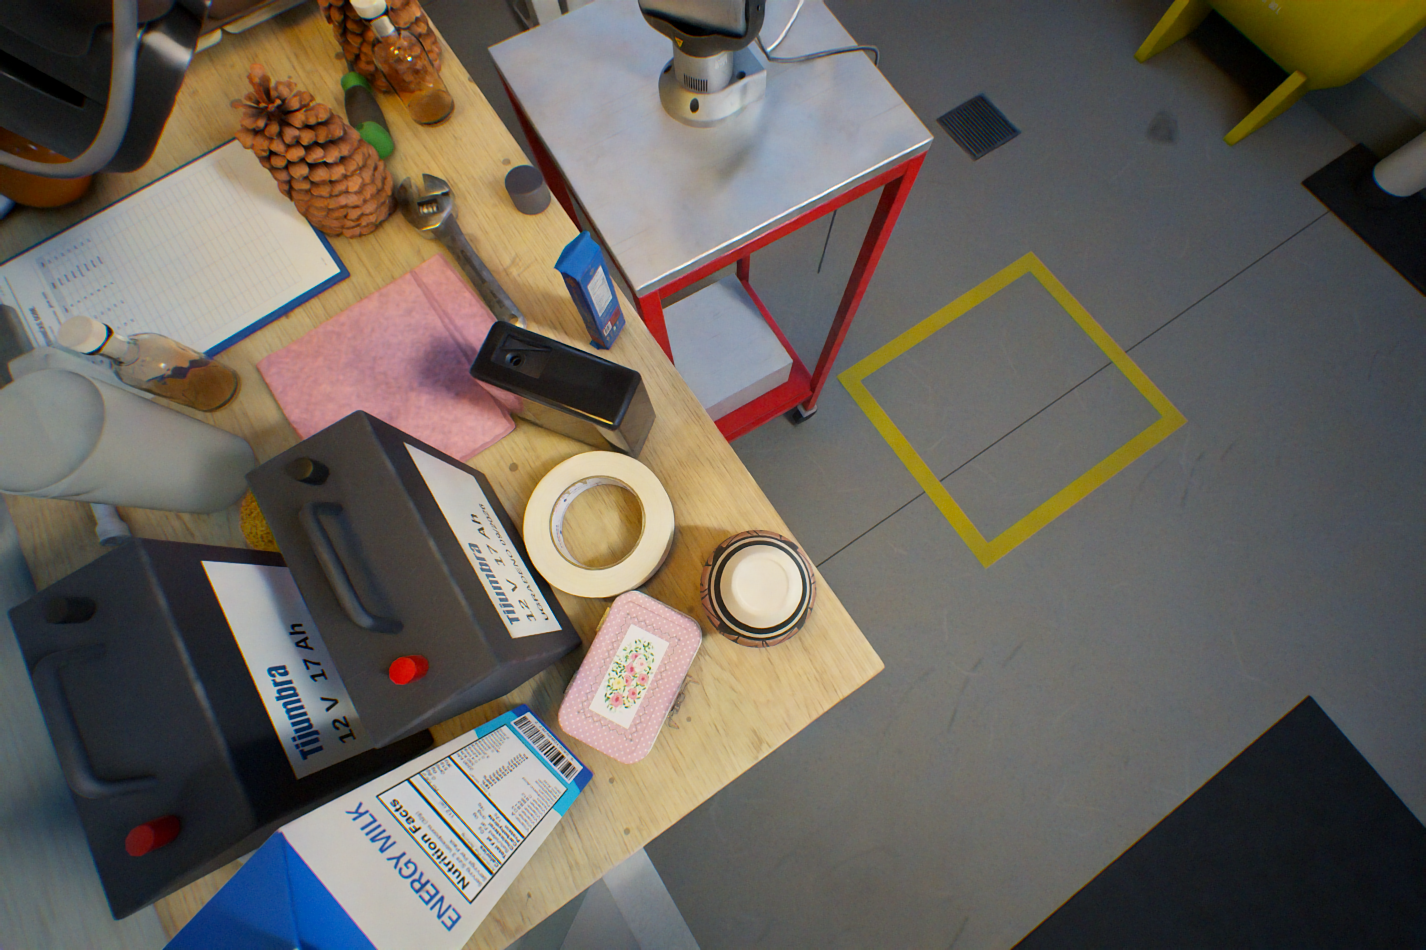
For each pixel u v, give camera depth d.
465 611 0.268
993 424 1.401
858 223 1.543
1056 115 1.629
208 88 0.538
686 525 0.434
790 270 1.509
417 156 0.518
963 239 1.530
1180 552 1.323
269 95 0.406
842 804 1.197
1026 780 1.207
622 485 0.428
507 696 0.404
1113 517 1.344
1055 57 1.680
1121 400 1.415
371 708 0.257
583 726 0.370
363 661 0.262
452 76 0.540
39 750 0.371
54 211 0.505
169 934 0.370
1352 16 1.264
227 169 0.509
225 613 0.298
